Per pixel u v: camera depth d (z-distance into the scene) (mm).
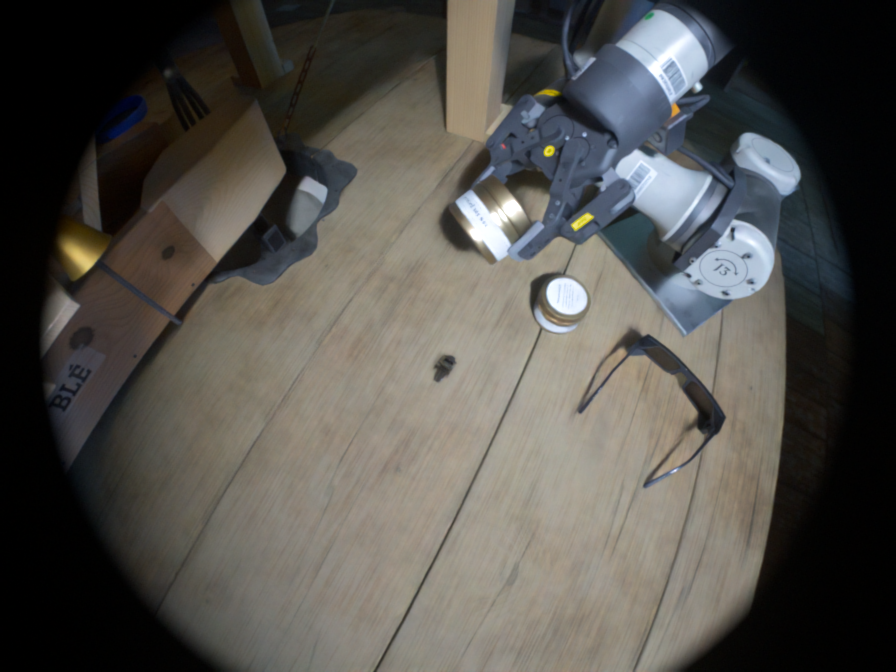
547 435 383
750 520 334
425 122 627
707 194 277
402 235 501
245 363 412
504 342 431
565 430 385
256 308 446
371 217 516
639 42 181
